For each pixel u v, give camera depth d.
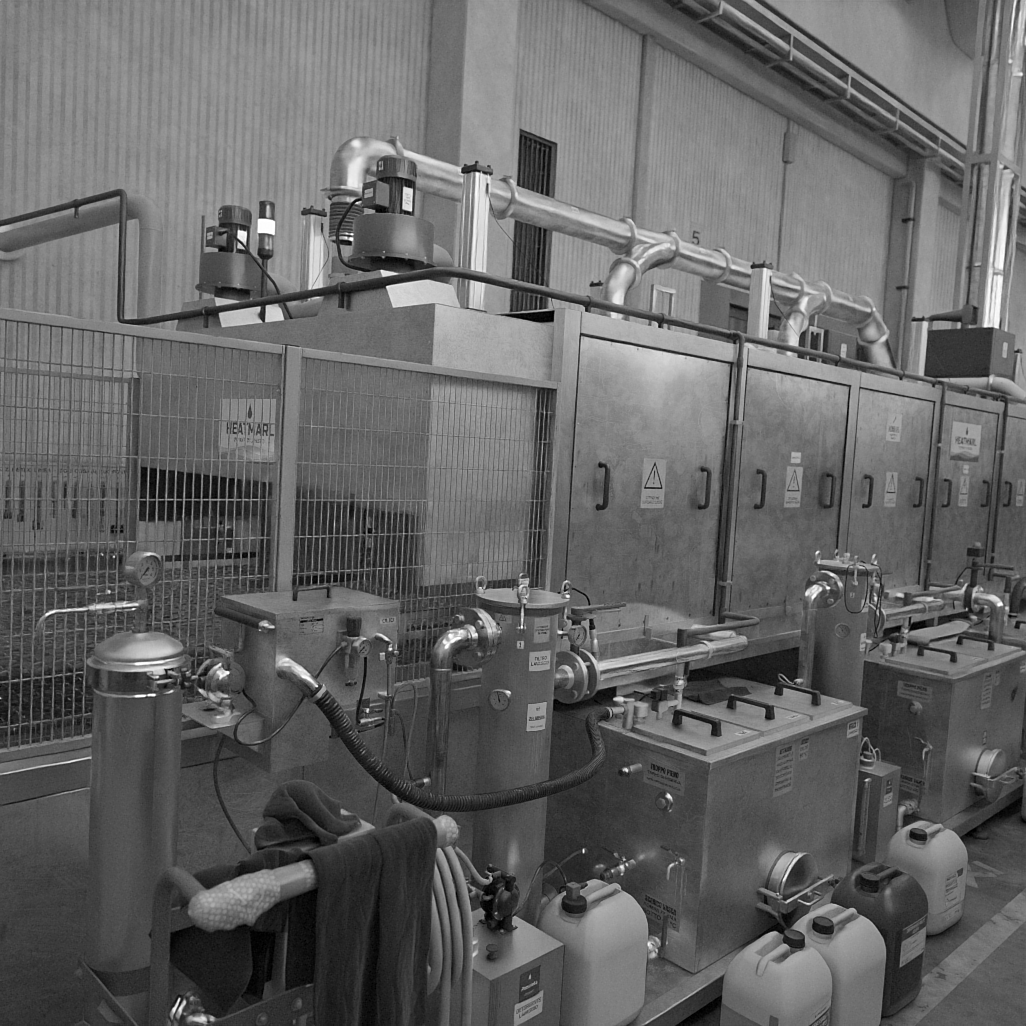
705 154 9.638
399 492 2.729
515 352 3.075
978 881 4.208
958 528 5.812
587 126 8.380
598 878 3.312
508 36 7.098
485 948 2.439
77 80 5.378
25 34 5.165
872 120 10.916
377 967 1.674
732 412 3.922
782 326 6.014
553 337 3.195
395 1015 1.688
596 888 2.810
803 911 3.349
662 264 5.187
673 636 3.774
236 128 6.073
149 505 4.455
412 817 1.851
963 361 7.306
